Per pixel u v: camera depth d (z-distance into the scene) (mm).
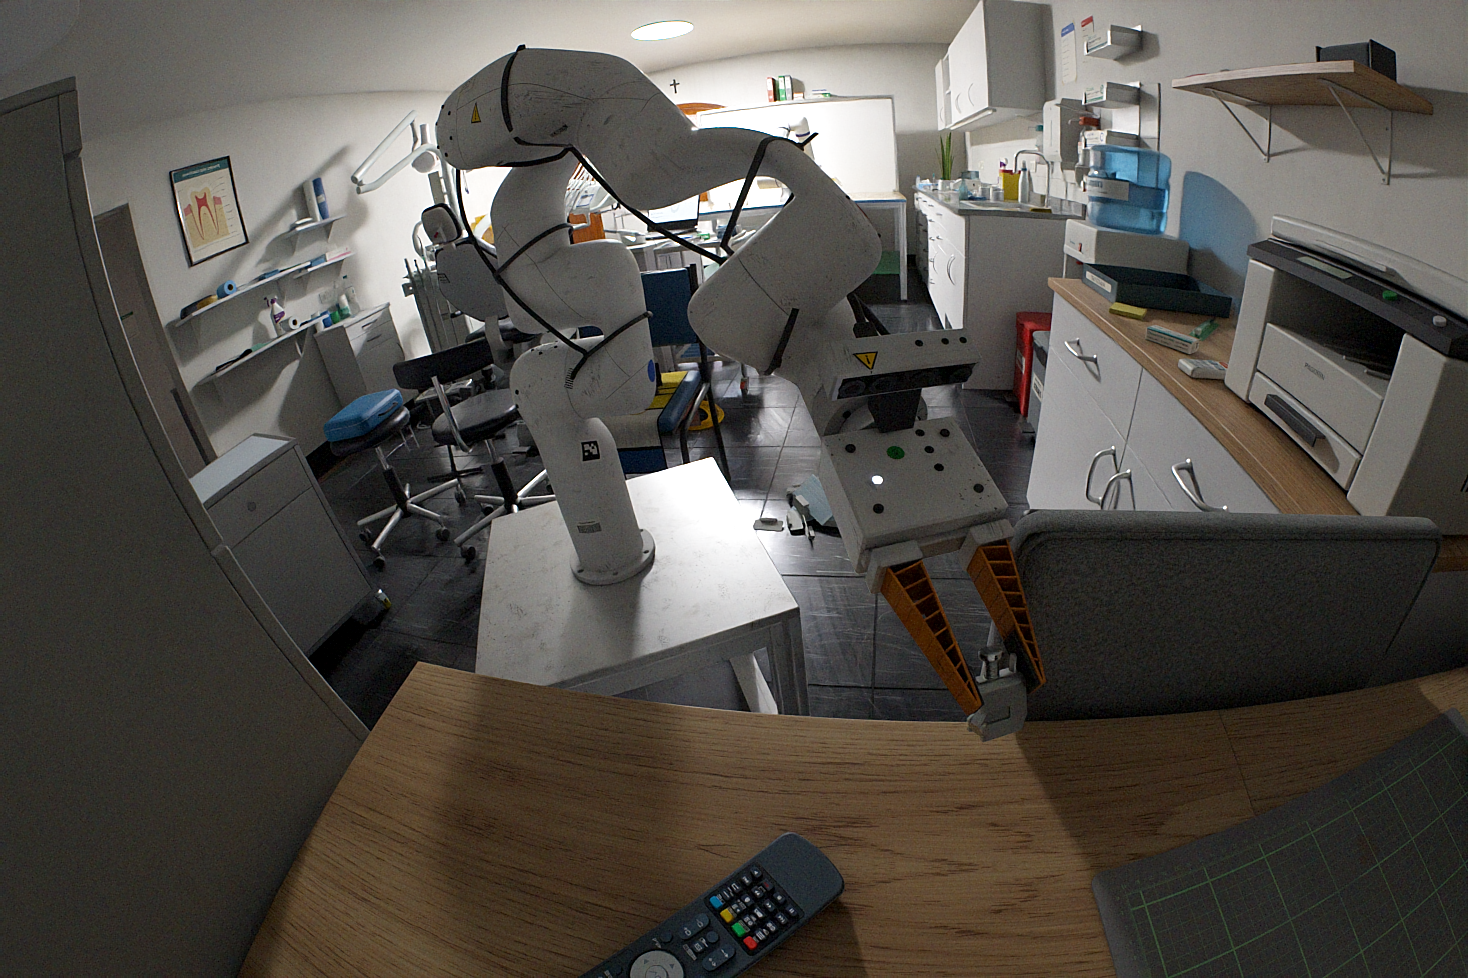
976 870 275
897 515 295
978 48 2278
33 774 88
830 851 299
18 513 105
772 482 2076
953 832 298
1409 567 256
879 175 4640
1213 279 1170
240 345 2137
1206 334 903
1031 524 317
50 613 125
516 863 295
